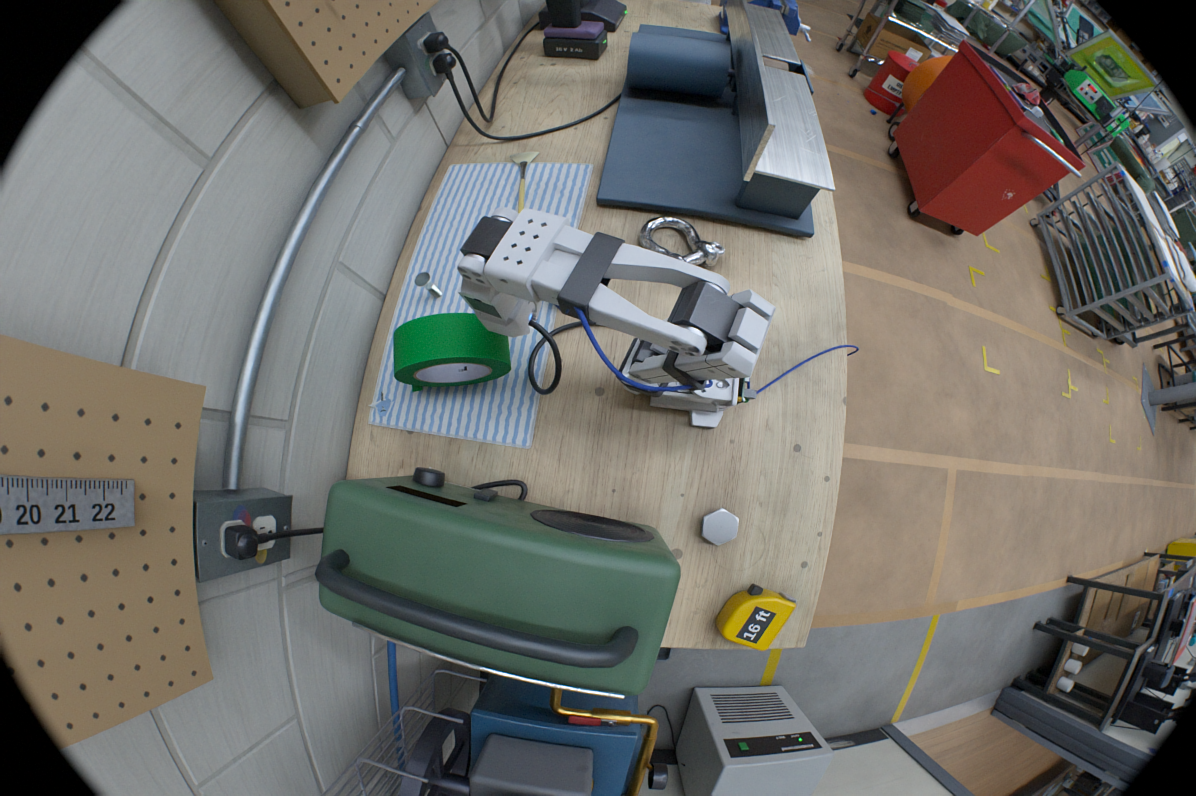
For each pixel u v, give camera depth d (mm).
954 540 1279
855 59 1704
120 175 88
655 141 488
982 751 1055
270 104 185
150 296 153
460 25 381
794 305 474
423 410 458
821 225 492
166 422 152
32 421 52
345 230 363
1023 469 1311
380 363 467
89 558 82
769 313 214
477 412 457
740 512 441
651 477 447
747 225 490
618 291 477
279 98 191
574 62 548
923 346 1393
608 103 519
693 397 397
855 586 1267
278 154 226
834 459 448
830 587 1270
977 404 1358
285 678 290
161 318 167
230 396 254
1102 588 913
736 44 403
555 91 533
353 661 440
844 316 472
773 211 463
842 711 1183
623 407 458
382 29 206
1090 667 876
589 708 560
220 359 236
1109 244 903
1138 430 1317
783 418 455
